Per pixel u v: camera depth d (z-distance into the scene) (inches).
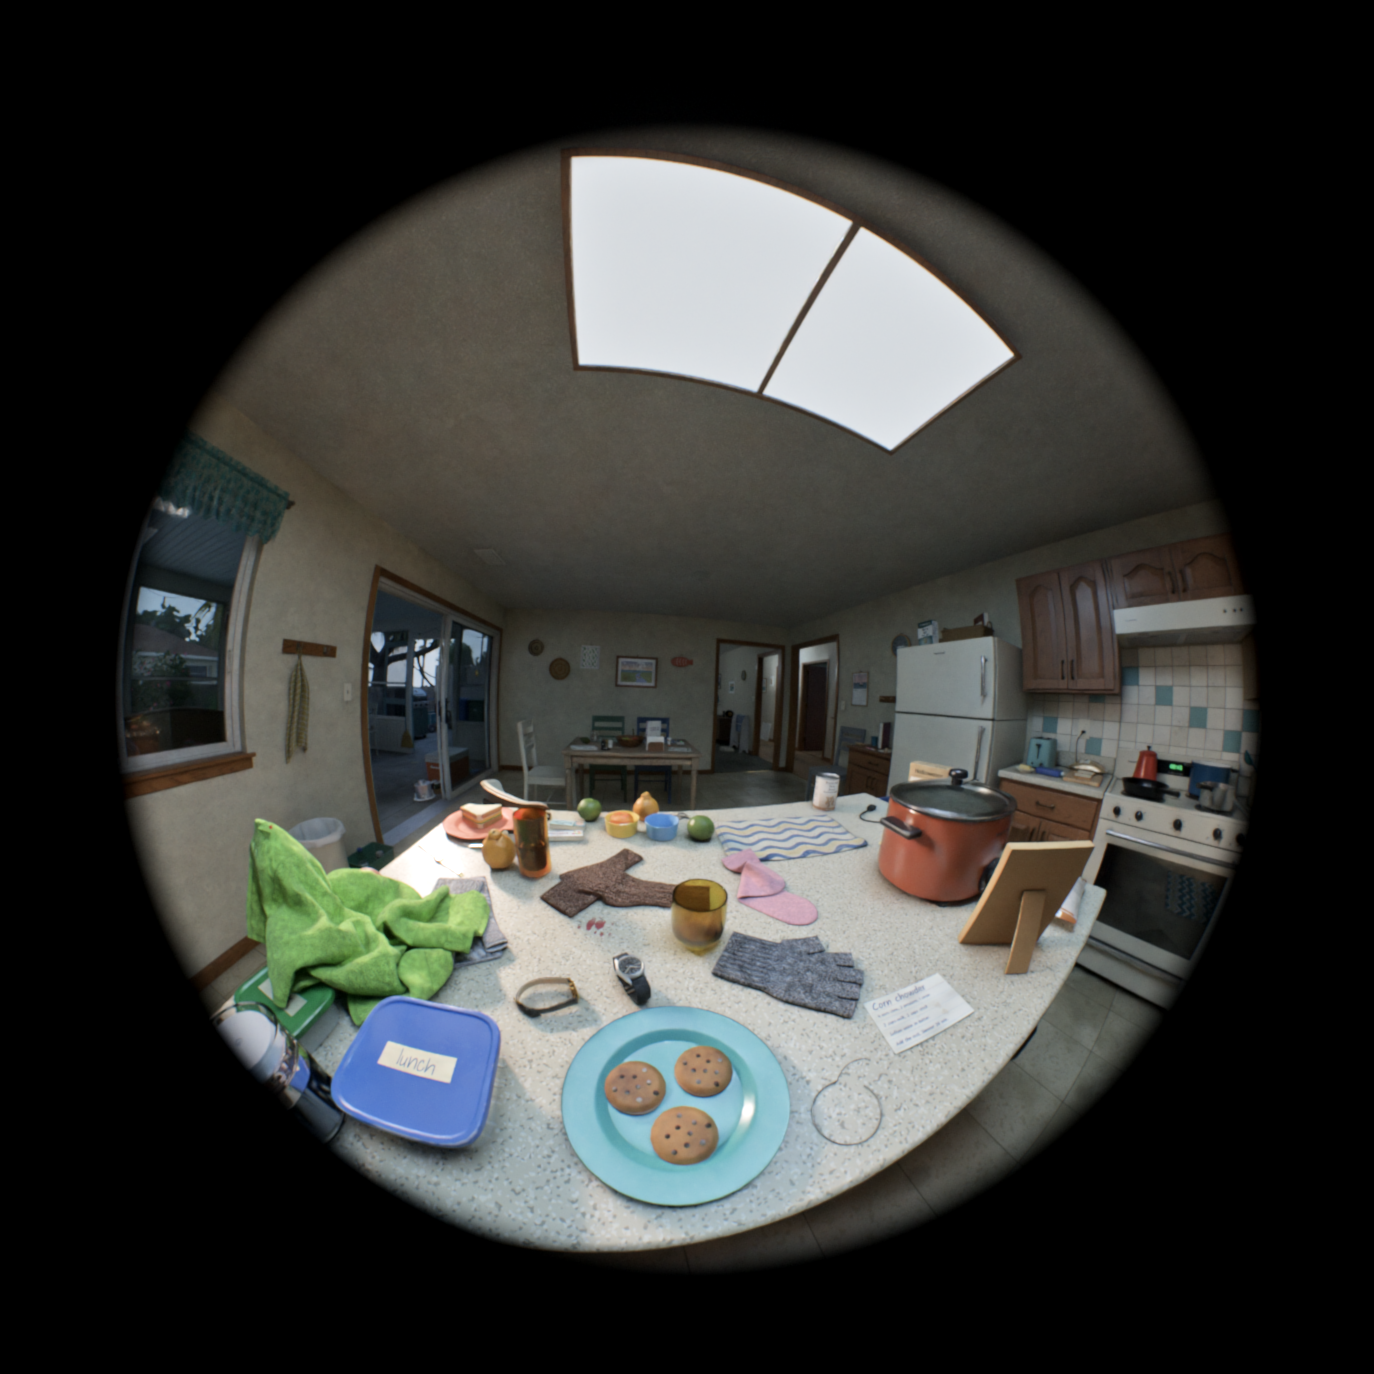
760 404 32.58
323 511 29.79
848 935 13.14
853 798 37.45
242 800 16.43
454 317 12.32
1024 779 38.60
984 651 47.09
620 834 25.90
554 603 147.30
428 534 63.06
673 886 18.75
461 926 10.00
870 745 109.51
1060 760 40.69
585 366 23.00
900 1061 4.91
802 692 260.85
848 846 23.82
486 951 10.24
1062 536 34.87
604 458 46.32
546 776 97.64
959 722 53.62
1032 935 6.66
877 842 24.29
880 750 96.29
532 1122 3.15
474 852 19.39
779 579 107.15
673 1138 3.27
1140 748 20.38
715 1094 5.00
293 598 28.13
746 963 11.69
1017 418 17.67
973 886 12.77
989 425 21.79
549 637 158.64
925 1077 3.82
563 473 49.58
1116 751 26.31
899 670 73.11
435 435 30.73
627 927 14.52
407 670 153.30
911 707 68.61
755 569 100.00
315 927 4.46
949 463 33.38
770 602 136.97
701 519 69.75
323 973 3.59
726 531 75.21
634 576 111.89
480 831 22.72
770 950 12.50
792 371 23.35
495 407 29.25
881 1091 3.97
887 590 101.53
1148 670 18.89
